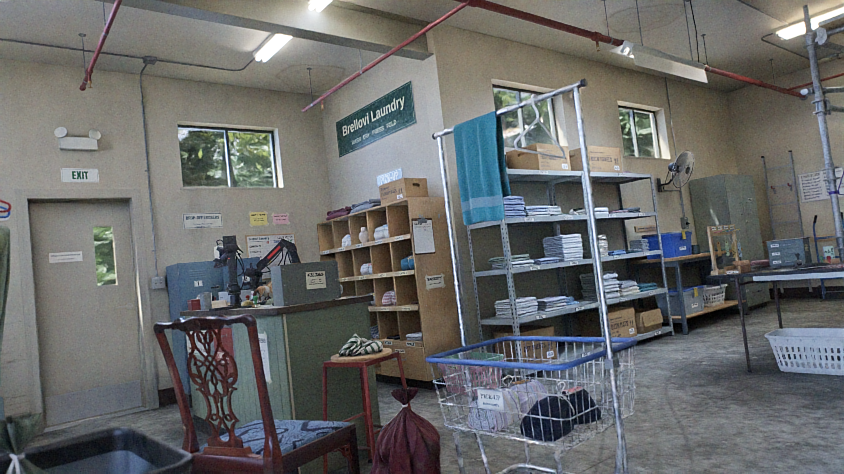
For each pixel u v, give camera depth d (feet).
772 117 27.577
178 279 17.158
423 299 15.846
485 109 17.934
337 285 10.534
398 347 16.559
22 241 15.991
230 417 6.657
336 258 19.339
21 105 16.369
